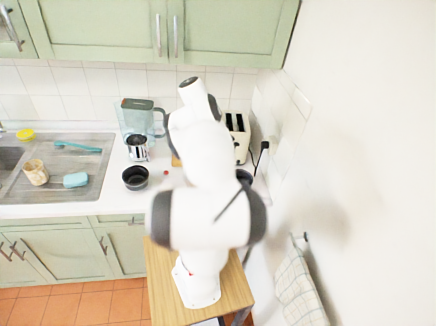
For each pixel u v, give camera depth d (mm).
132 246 1349
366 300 597
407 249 487
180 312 874
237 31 911
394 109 510
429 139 440
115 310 1570
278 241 1126
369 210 584
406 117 484
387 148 530
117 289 1662
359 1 598
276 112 1106
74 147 1311
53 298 1580
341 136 680
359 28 602
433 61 428
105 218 1147
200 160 423
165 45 904
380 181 551
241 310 1005
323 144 766
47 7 781
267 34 932
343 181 676
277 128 1100
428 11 432
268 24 908
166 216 393
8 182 1094
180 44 909
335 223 714
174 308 881
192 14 853
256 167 1206
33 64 1162
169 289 927
